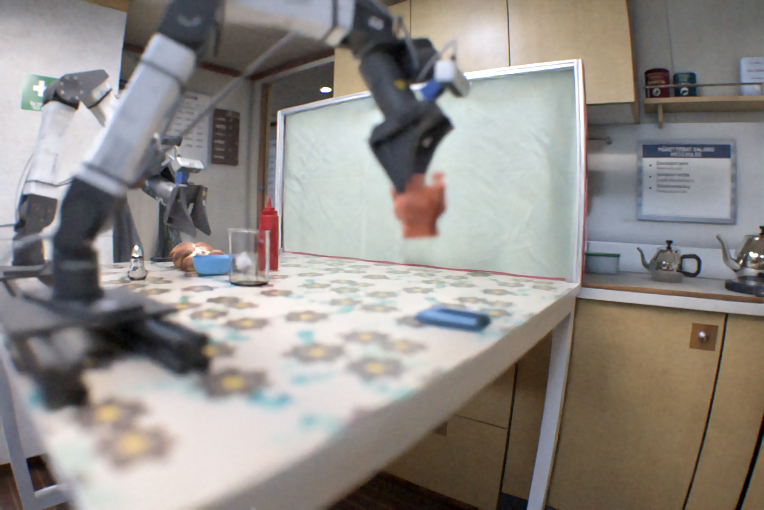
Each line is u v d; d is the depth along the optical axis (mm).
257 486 234
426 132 610
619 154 1444
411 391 375
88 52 1447
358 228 1526
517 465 1207
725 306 840
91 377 352
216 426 291
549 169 1091
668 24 1280
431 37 1562
